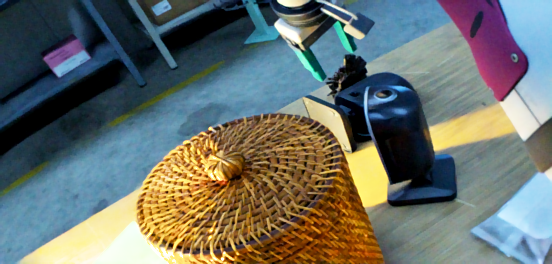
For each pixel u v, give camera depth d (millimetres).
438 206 590
